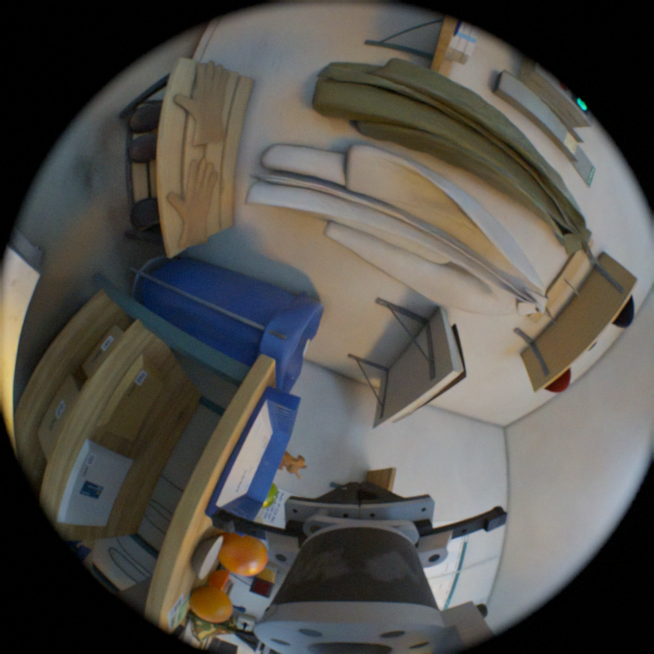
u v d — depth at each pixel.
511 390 0.804
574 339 0.335
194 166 0.289
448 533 0.052
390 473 0.581
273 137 0.365
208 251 0.740
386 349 0.868
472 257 0.371
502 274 0.395
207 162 0.326
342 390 1.036
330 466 0.751
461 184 0.347
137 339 0.314
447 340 0.513
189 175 0.302
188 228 0.405
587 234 0.156
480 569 0.305
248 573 0.143
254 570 0.152
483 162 0.201
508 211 0.333
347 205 0.386
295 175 0.420
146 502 0.306
